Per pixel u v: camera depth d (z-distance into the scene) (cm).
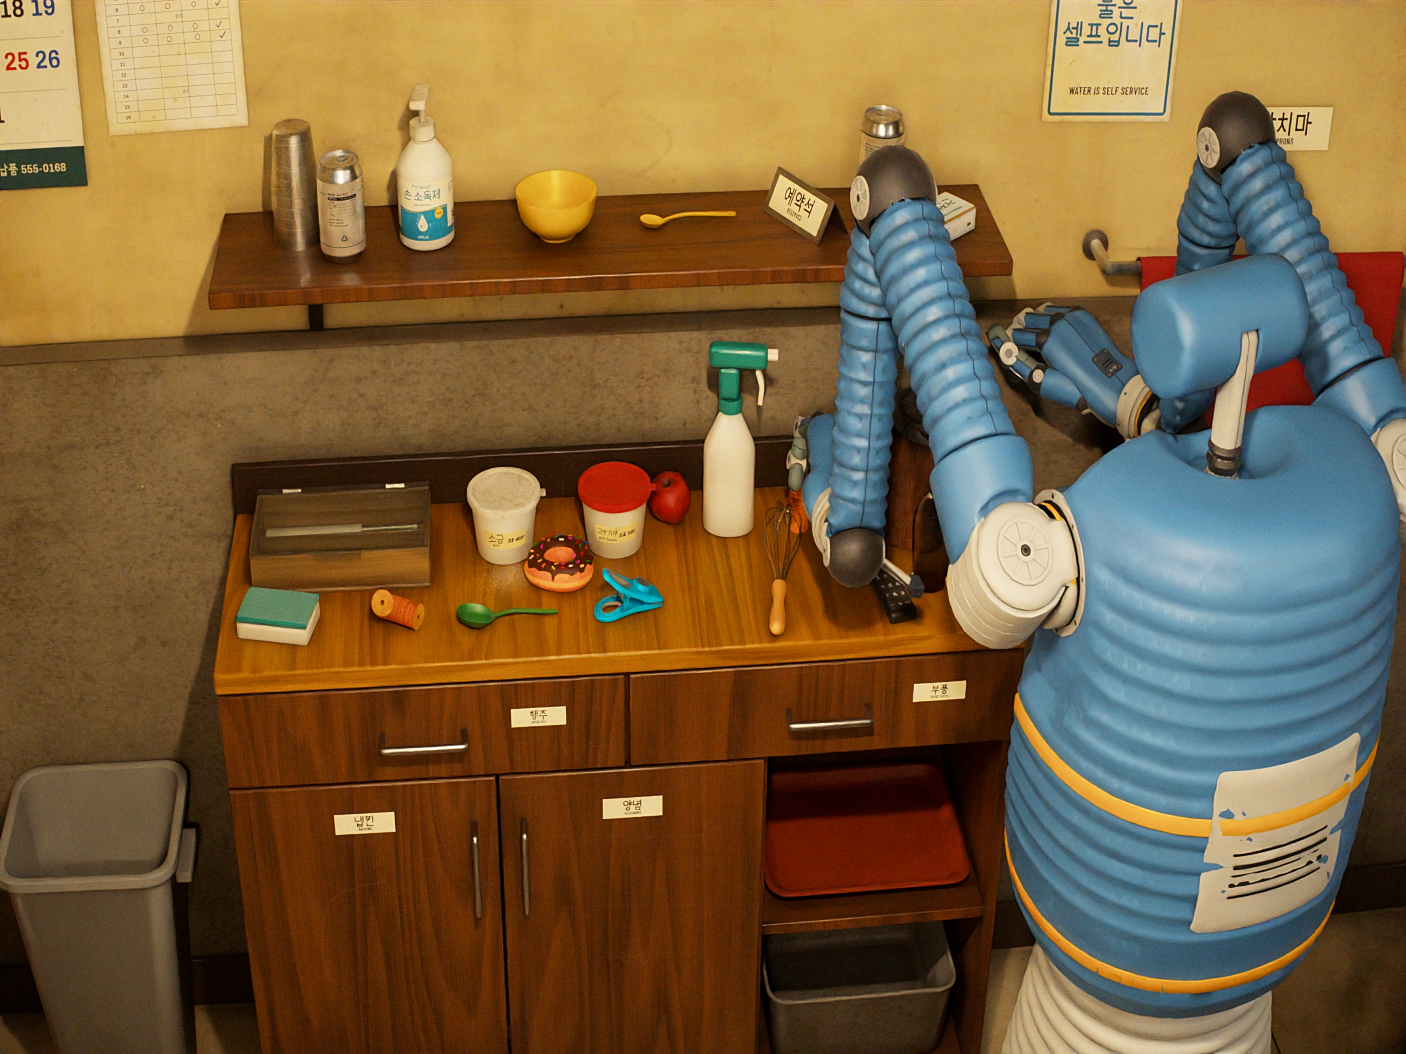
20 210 288.5
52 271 293.3
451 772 291.8
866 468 265.1
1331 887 250.1
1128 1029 259.8
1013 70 298.4
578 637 288.9
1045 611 232.1
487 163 294.8
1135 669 230.0
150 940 313.7
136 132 285.5
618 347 310.1
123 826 330.4
